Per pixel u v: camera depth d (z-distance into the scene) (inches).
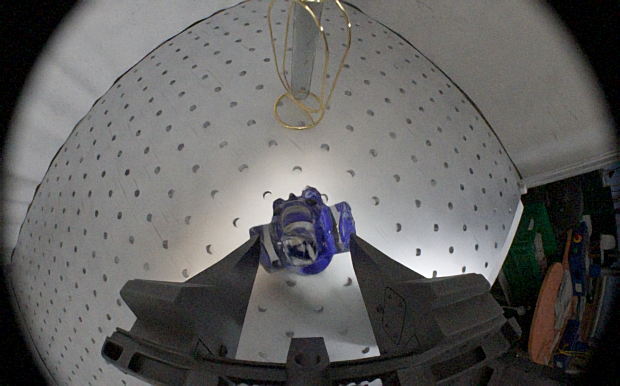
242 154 9.90
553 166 8.80
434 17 9.32
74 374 5.37
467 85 12.24
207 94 10.20
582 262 18.06
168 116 9.72
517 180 12.49
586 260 17.43
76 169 8.26
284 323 8.94
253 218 9.52
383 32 12.97
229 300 3.06
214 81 10.38
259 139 10.11
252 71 10.75
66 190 7.90
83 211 8.06
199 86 10.23
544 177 9.51
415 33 11.99
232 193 9.57
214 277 2.90
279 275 9.27
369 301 3.73
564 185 22.55
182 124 9.76
